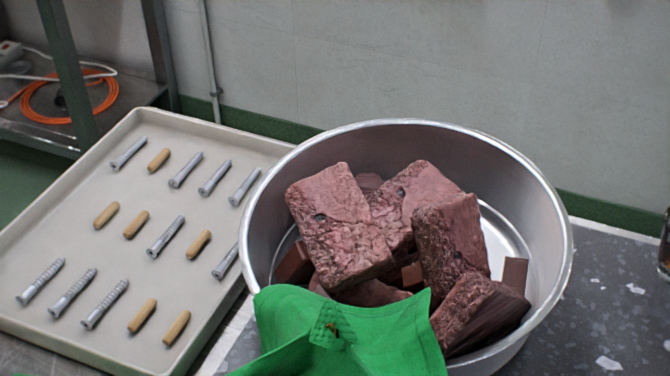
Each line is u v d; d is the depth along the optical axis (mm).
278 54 1979
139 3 2064
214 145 726
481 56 1744
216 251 620
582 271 602
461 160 607
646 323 563
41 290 591
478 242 521
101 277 600
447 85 1830
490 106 1818
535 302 549
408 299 497
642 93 1642
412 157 621
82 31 2220
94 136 1883
